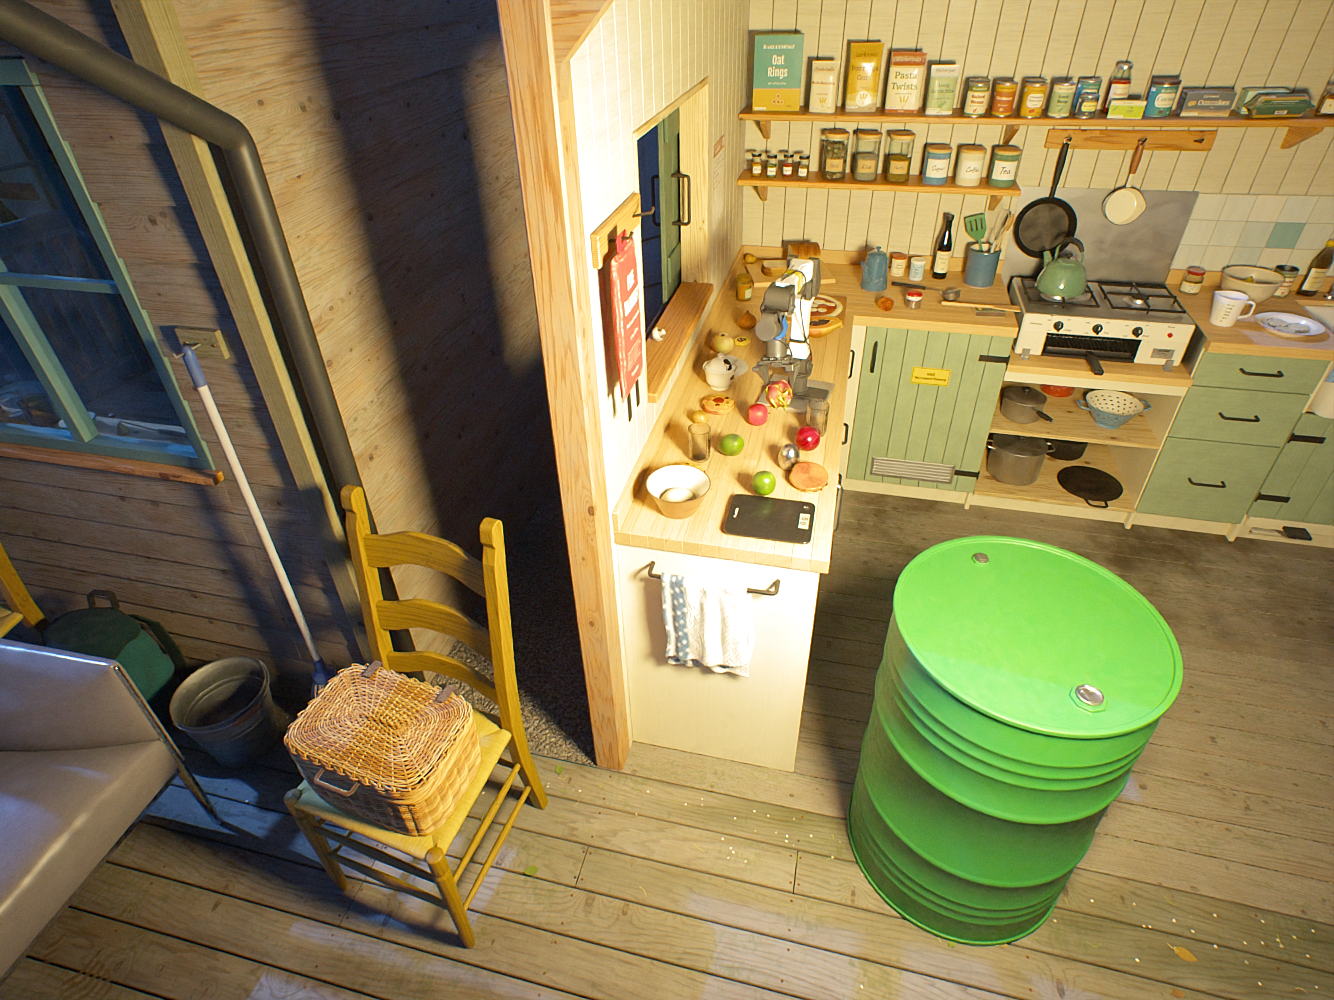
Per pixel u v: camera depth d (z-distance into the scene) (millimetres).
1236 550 3133
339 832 2252
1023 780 1535
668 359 2275
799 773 2367
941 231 3279
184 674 2640
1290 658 2668
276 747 2501
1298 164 2832
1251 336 2734
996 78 2905
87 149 1554
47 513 2377
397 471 2342
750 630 1993
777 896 2063
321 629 2358
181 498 2148
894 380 3121
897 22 2880
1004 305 2951
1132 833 2171
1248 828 2175
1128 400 3156
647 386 2142
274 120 1667
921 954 1933
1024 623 1663
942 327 2922
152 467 2061
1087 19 2735
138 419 4338
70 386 2040
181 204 1566
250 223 1538
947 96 2852
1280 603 2883
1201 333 2786
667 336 2407
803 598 1932
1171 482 3074
